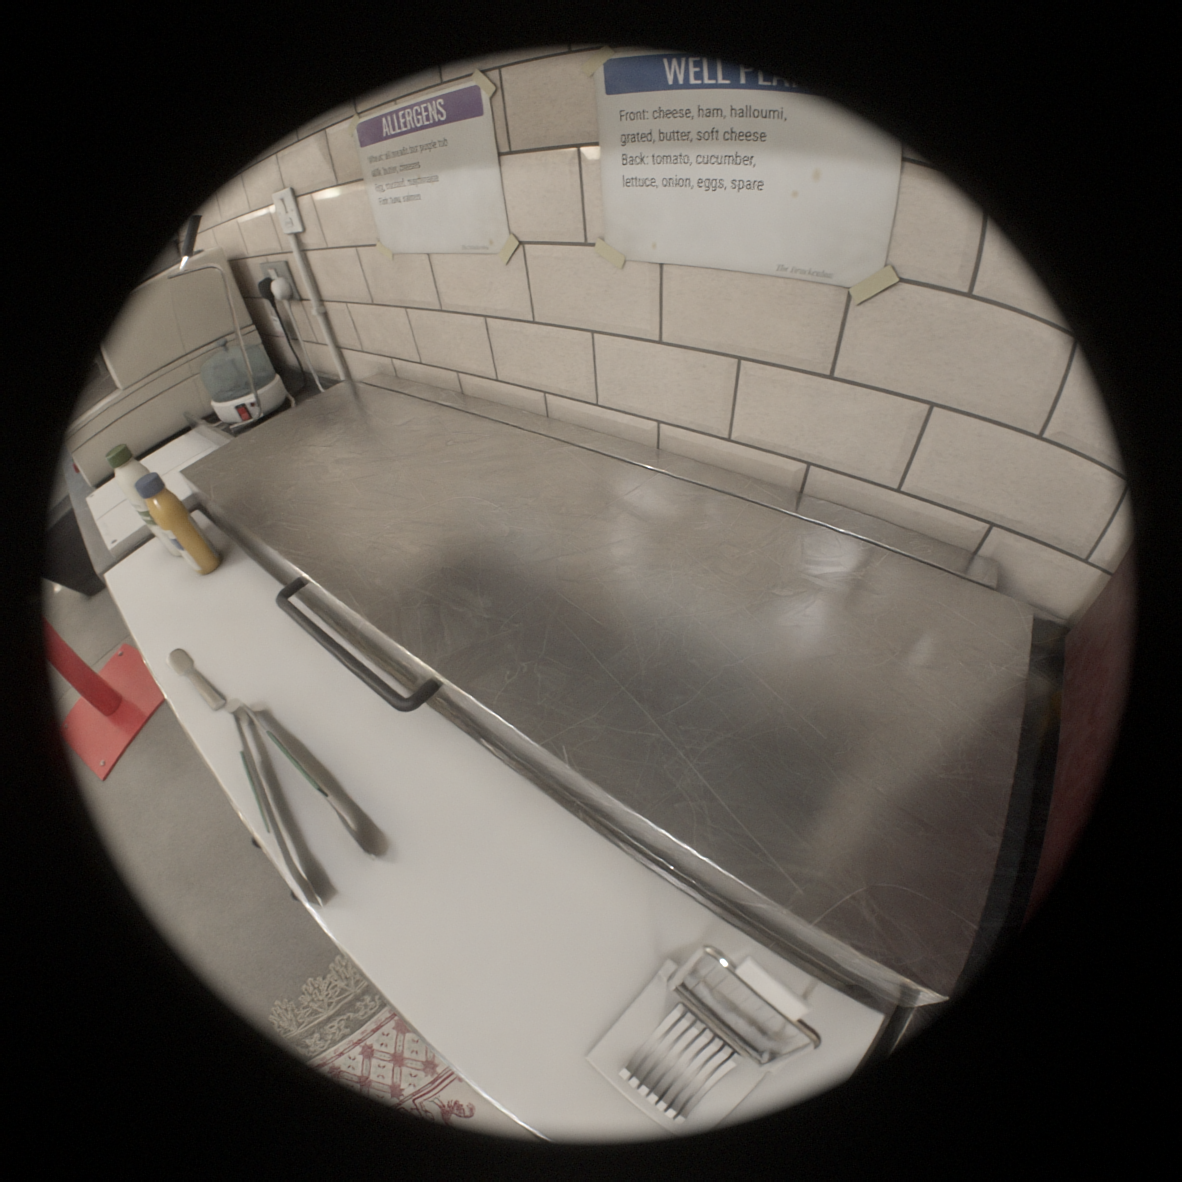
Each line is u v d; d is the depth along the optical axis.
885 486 0.501
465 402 0.808
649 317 0.541
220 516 0.717
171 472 0.872
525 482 0.625
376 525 0.587
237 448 0.787
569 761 0.361
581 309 0.587
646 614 0.455
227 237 0.979
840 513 0.534
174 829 1.268
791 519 0.534
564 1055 0.287
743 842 0.311
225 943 1.050
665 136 0.398
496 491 0.616
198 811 1.310
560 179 0.487
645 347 0.571
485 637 0.450
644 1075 0.265
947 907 0.266
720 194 0.409
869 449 0.485
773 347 0.479
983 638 0.403
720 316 0.491
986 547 0.467
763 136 0.354
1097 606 0.365
